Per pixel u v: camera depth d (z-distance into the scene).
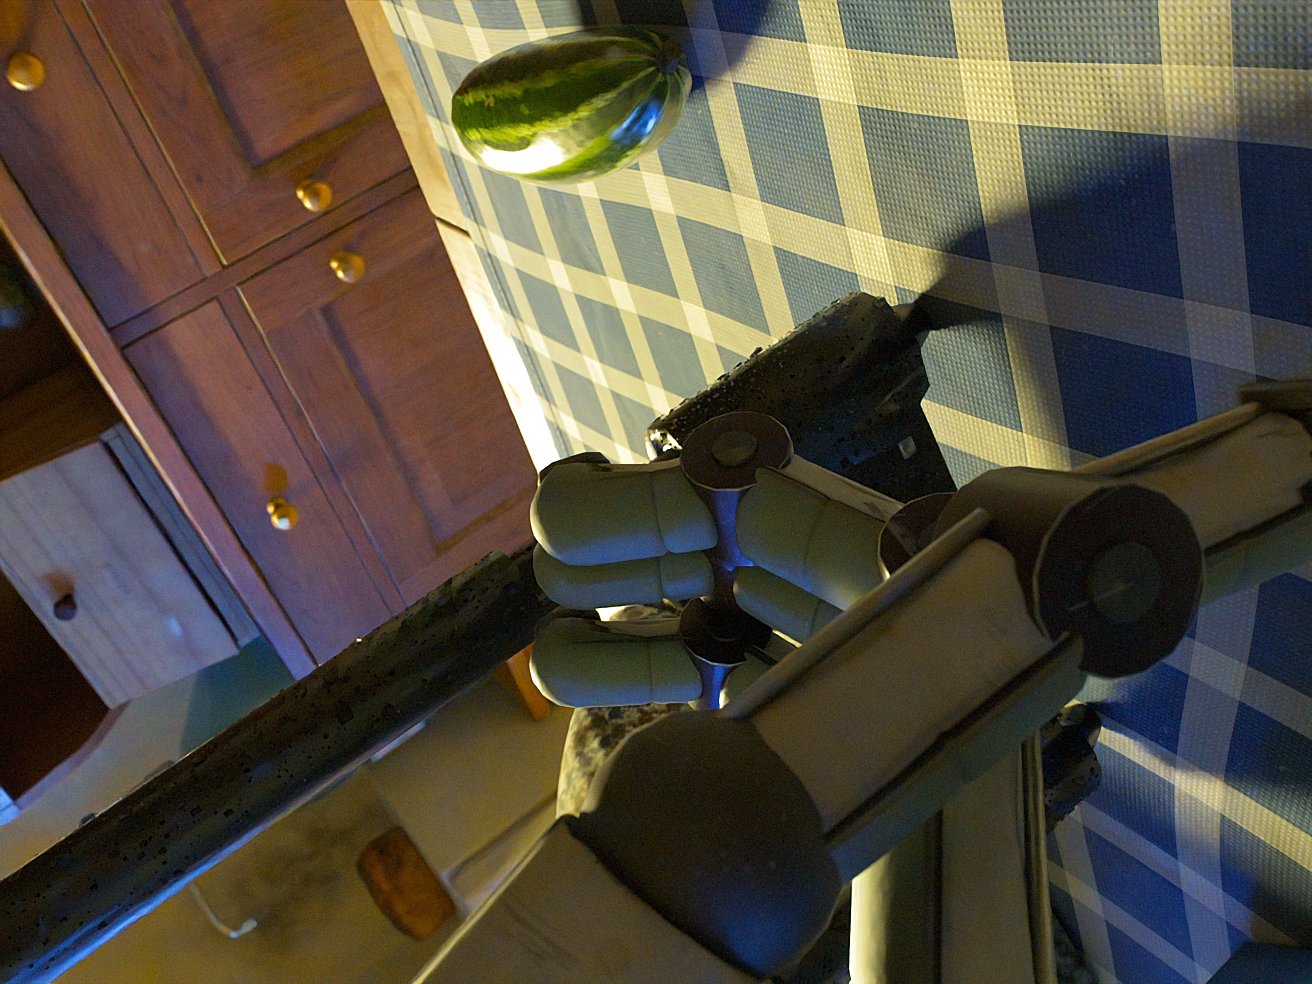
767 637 0.176
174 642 1.511
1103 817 0.279
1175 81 0.158
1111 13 0.160
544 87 0.248
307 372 1.334
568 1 0.275
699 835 0.093
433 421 1.450
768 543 0.147
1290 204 0.155
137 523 1.416
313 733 0.184
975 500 0.112
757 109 0.238
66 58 1.090
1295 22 0.141
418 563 1.513
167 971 2.060
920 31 0.191
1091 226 0.184
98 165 1.138
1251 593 0.199
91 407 1.431
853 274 0.242
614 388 0.383
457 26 0.331
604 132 0.242
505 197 0.370
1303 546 0.108
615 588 0.171
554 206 0.344
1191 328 0.179
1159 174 0.169
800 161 0.236
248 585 1.373
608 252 0.332
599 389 0.395
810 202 0.241
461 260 0.442
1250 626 0.204
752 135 0.245
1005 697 0.099
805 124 0.228
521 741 1.826
